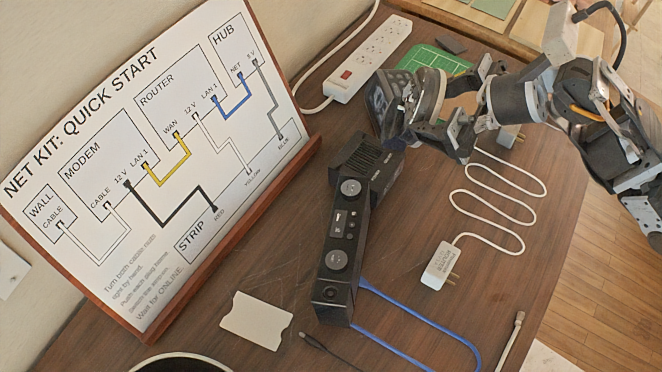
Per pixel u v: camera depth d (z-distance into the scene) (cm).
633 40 214.7
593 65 35.1
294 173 70.8
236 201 64.7
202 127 57.1
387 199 68.2
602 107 32.8
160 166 53.3
